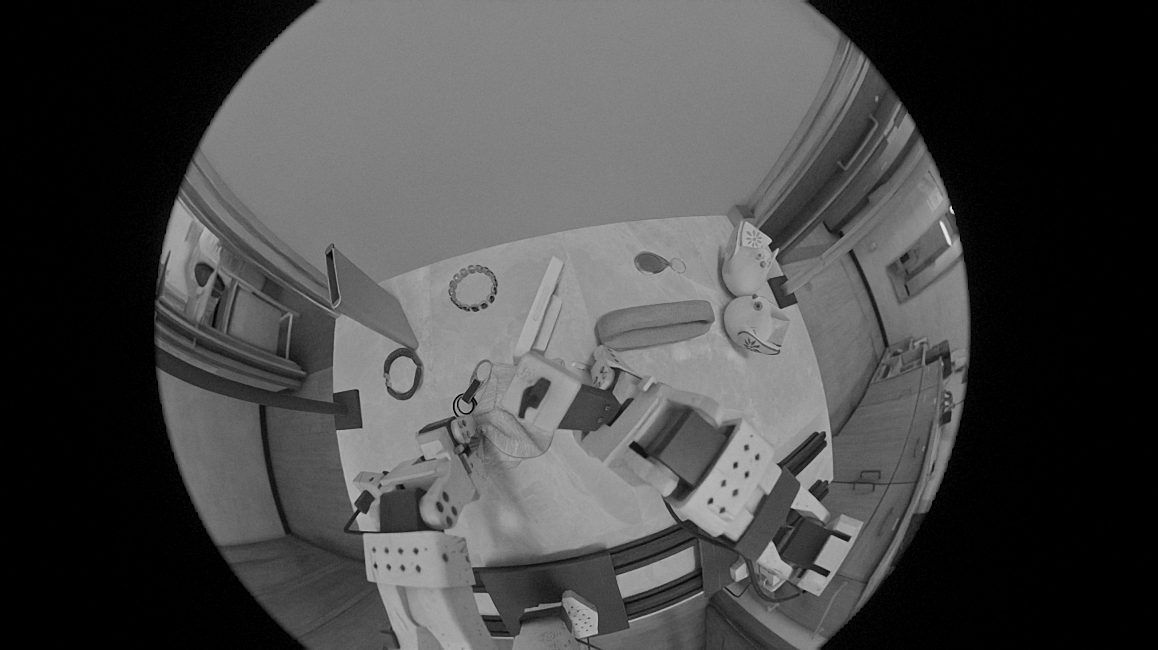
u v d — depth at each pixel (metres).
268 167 0.083
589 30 0.101
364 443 0.268
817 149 0.170
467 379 0.303
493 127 0.187
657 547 0.207
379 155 0.164
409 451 0.270
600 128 0.212
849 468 0.473
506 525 0.244
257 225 0.119
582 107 0.184
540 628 0.115
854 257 1.328
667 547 0.210
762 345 0.255
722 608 0.495
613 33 0.104
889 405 0.499
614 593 0.181
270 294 1.194
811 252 1.311
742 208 0.365
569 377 0.133
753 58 0.095
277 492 0.671
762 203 0.328
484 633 0.051
